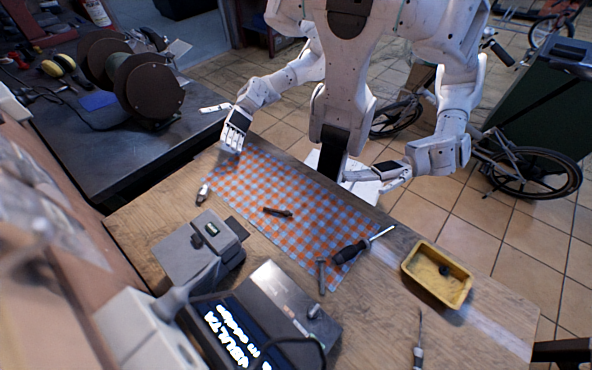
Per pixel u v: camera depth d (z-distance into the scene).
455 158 0.622
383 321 0.512
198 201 0.713
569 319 1.282
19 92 0.833
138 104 0.763
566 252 1.511
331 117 0.885
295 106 2.538
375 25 0.558
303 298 0.511
